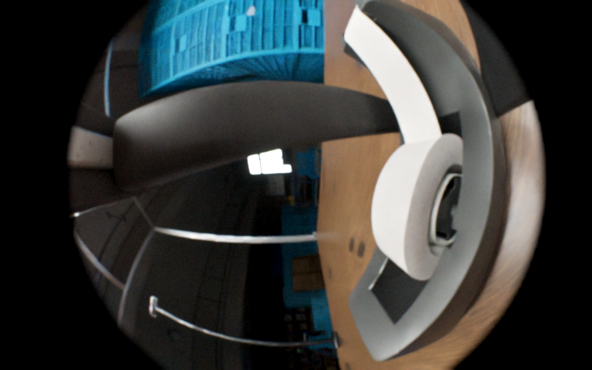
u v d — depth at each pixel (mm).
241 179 5731
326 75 318
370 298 53
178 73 478
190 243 2386
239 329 1736
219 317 1762
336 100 51
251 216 4585
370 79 137
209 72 669
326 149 396
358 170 204
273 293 4452
